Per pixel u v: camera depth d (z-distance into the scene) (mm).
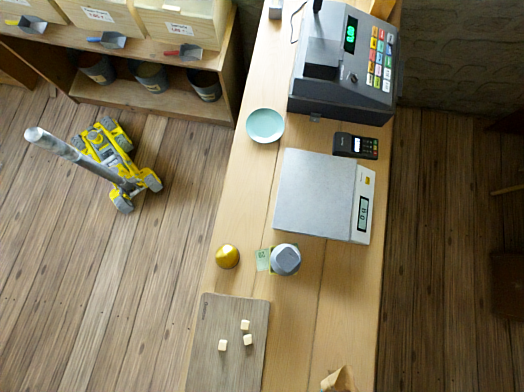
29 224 1868
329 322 884
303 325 882
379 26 981
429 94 1946
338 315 890
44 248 1831
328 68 824
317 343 869
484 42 1497
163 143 2020
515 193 1954
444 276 1813
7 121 2048
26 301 1754
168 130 2046
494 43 1496
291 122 1054
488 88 1809
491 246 1864
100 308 1745
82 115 2066
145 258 1822
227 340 850
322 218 866
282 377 846
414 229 1885
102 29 1435
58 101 2093
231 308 873
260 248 941
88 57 1864
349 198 883
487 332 1736
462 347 1714
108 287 1776
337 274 920
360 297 904
